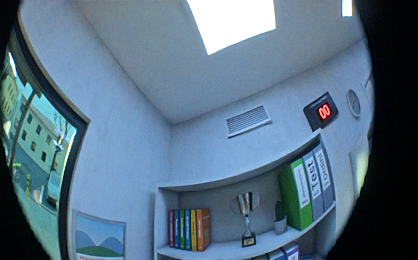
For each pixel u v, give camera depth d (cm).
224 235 53.3
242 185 67.7
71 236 13.4
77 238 15.4
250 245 32.9
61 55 32.8
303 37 58.1
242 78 90.7
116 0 48.5
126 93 79.2
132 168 65.7
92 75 53.3
